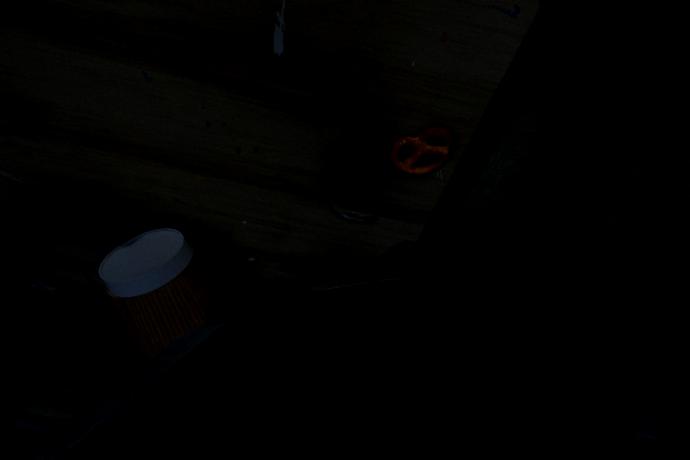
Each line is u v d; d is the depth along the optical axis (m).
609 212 1.328
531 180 1.262
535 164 1.213
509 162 1.218
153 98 0.234
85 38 0.210
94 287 0.428
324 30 0.193
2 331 2.873
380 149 0.243
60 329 1.806
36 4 0.199
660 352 2.014
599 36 0.873
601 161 1.178
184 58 0.212
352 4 0.182
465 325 0.057
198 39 0.203
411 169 0.248
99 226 0.294
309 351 0.051
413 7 0.180
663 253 1.452
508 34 0.184
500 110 0.214
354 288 0.059
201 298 0.313
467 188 0.259
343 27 0.190
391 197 0.274
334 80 0.212
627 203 1.290
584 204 1.314
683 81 0.973
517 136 1.145
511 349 0.054
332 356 0.051
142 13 0.196
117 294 0.280
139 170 0.282
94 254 0.376
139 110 0.242
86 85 0.232
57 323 1.762
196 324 0.313
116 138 0.261
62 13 0.201
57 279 0.423
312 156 0.254
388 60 0.200
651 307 1.721
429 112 0.220
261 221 0.310
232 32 0.198
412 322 0.055
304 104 0.225
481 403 0.065
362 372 0.053
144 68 0.219
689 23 0.655
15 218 0.345
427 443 0.063
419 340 0.055
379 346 0.053
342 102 0.222
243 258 0.353
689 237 1.375
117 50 0.213
